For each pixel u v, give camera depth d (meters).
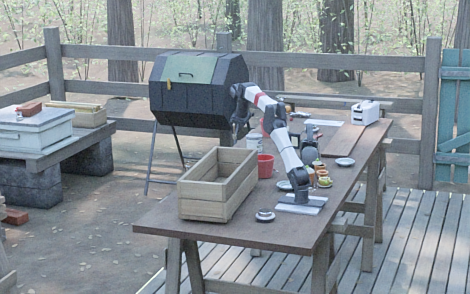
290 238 2.746
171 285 3.238
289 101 5.247
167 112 5.248
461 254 4.344
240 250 4.457
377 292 3.911
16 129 5.103
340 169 3.525
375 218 4.120
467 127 5.216
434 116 5.241
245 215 2.980
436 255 4.347
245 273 4.157
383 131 4.171
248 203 3.111
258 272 4.182
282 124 3.123
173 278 3.233
